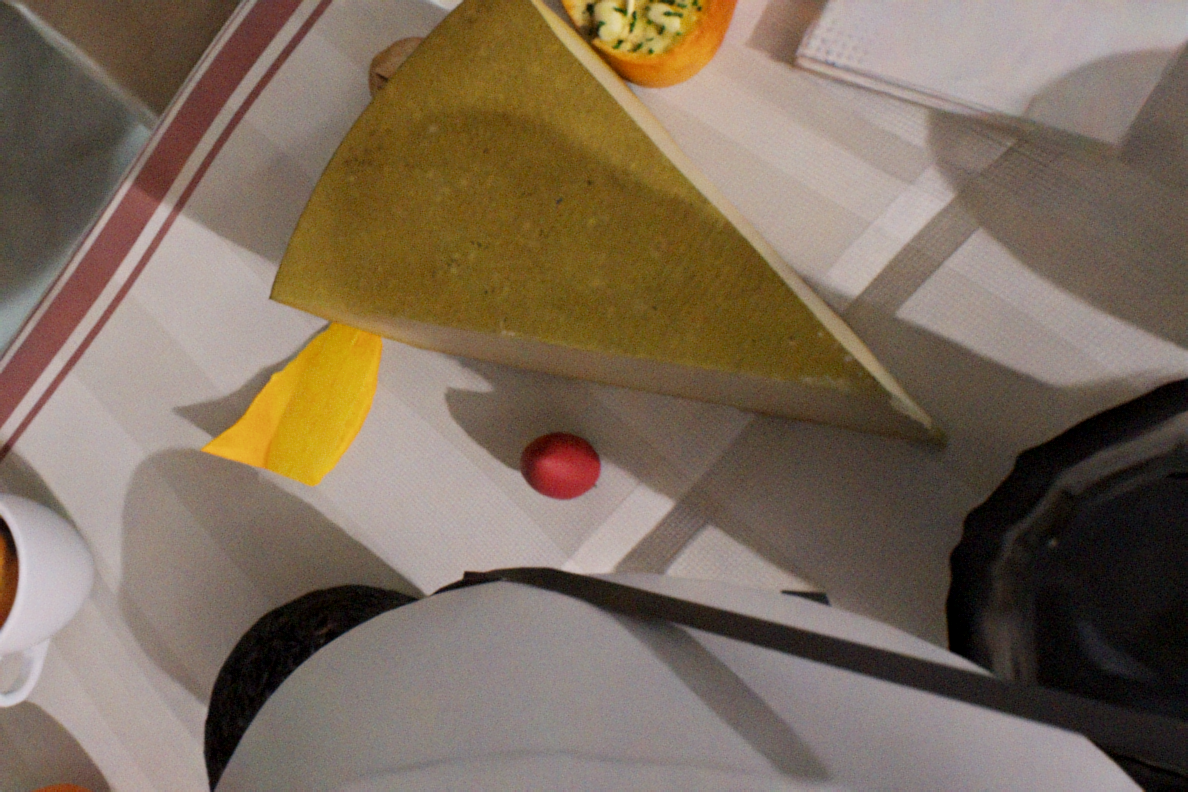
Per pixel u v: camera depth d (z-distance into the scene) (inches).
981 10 12.63
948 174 12.97
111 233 20.32
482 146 11.81
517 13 11.94
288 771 3.30
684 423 14.15
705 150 14.63
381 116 12.78
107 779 18.33
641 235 10.60
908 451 12.69
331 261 12.72
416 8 17.61
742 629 3.10
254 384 18.10
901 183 13.23
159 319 19.49
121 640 18.70
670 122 14.96
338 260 12.65
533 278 11.13
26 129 66.56
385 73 15.89
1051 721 2.32
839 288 13.41
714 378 10.78
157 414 19.15
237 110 19.18
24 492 20.61
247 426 17.57
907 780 2.70
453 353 15.64
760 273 9.87
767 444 13.55
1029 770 2.88
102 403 19.91
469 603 3.82
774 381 9.72
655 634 3.33
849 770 2.72
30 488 20.54
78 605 18.59
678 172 10.51
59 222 63.43
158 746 17.88
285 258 13.27
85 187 62.74
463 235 11.70
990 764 2.84
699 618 3.24
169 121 20.07
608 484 14.56
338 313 13.17
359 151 12.85
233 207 18.99
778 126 14.16
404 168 12.34
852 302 13.30
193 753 17.47
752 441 13.65
